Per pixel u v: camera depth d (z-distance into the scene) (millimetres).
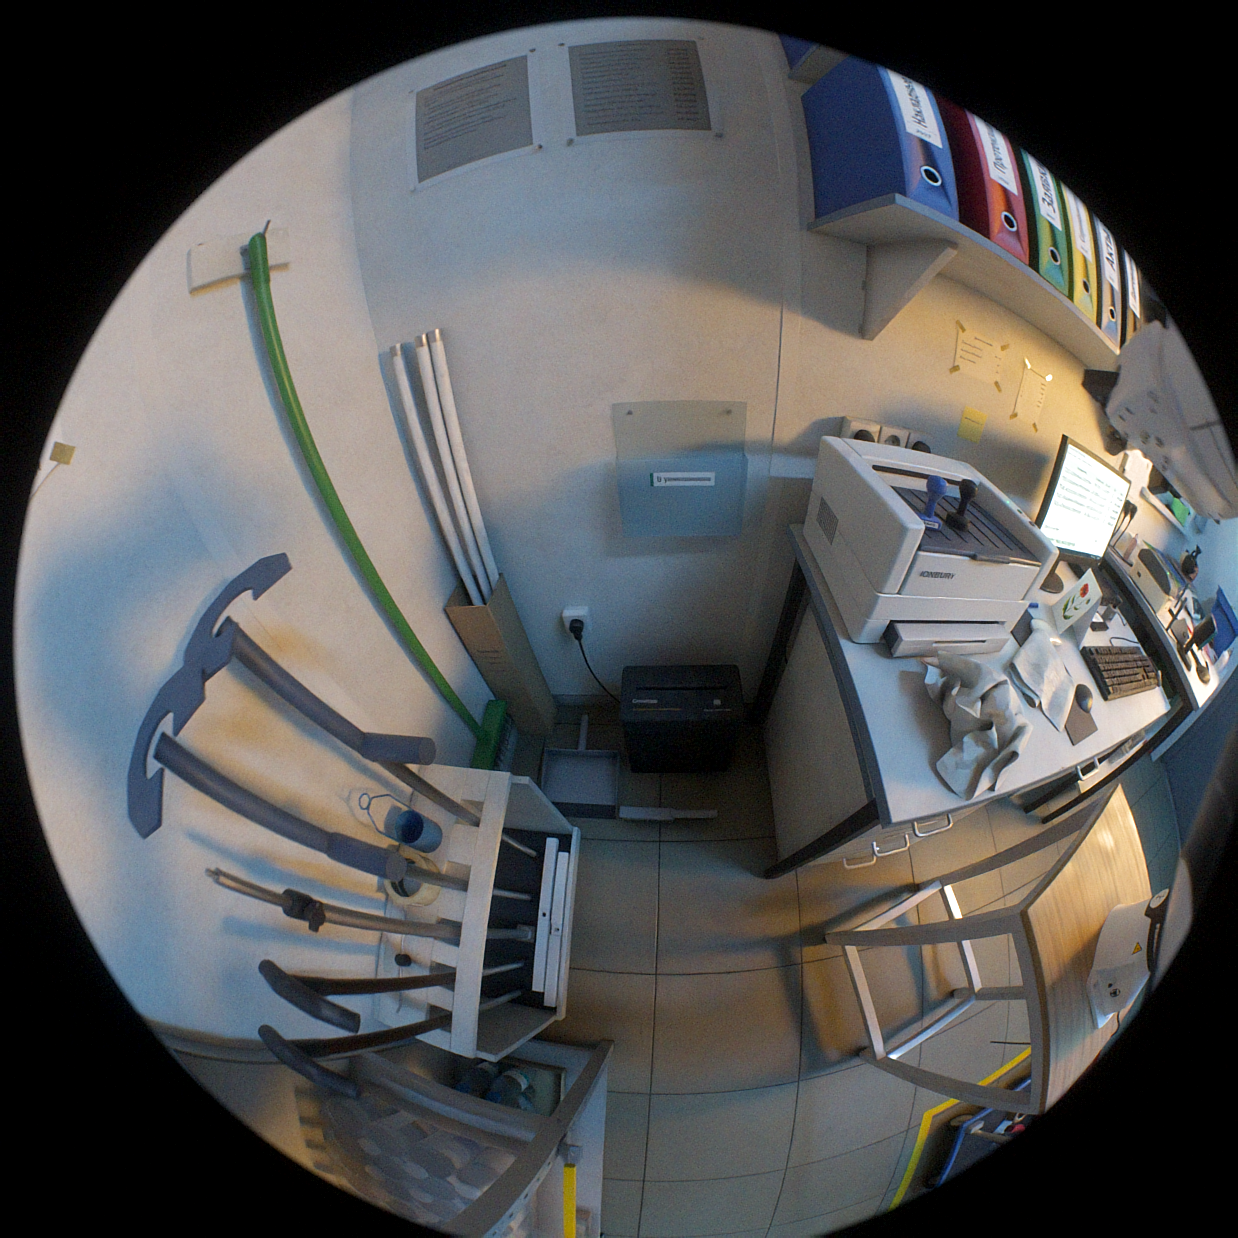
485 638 900
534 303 457
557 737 1275
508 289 432
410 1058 358
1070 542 457
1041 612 518
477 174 239
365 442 518
